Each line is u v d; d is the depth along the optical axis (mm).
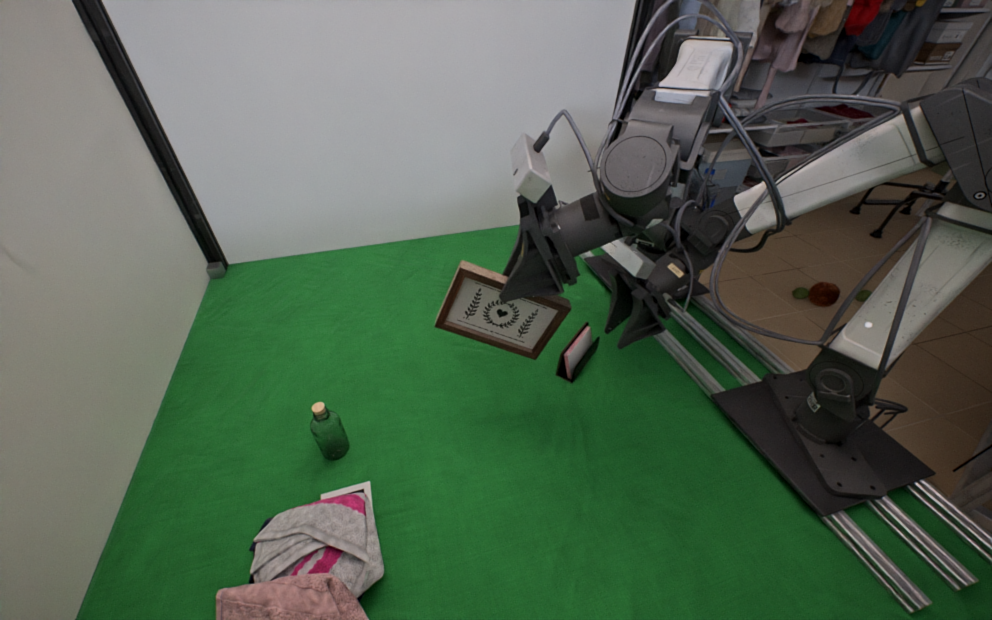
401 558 470
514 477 547
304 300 849
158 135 738
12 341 411
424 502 520
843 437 536
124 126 683
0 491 372
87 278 531
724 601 439
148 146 744
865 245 2574
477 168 984
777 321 1986
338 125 839
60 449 443
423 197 991
